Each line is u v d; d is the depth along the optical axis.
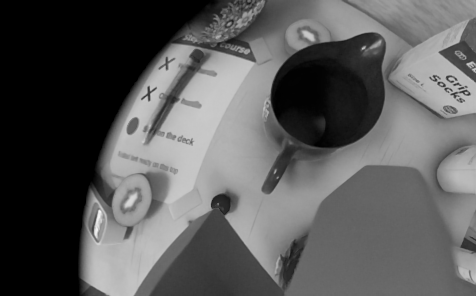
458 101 0.288
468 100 0.278
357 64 0.174
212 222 0.067
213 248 0.065
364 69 0.174
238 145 0.212
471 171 0.320
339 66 0.181
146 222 0.163
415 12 0.224
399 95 0.305
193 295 0.054
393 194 0.052
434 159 0.372
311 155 0.198
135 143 0.121
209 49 0.135
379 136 0.310
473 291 1.733
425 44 0.228
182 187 0.185
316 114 0.251
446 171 0.358
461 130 0.385
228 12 0.085
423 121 0.341
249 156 0.225
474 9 0.191
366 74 0.176
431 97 0.299
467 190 0.347
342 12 0.208
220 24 0.095
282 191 0.261
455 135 0.381
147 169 0.146
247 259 0.088
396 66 0.274
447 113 0.330
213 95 0.169
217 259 0.066
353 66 0.176
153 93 0.110
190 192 0.193
